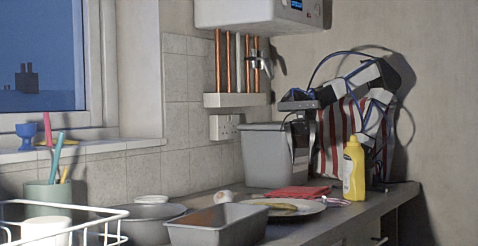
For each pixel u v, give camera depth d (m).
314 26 1.989
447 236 1.995
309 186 1.973
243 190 1.913
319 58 2.208
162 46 1.732
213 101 1.892
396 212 2.050
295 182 1.942
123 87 1.809
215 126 1.933
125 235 1.178
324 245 1.284
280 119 2.310
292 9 1.833
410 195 1.911
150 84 1.751
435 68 1.986
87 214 1.471
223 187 1.989
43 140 1.495
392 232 2.061
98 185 1.504
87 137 1.708
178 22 1.804
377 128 1.880
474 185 1.940
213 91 1.963
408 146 2.049
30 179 1.319
